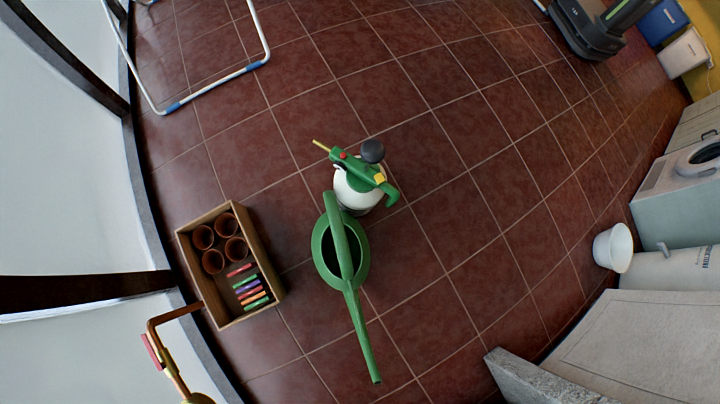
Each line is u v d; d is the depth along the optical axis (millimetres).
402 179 859
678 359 300
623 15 814
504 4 1178
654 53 1584
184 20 891
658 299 522
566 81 1110
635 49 1456
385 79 935
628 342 494
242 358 665
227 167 788
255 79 868
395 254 803
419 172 872
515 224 883
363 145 444
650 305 534
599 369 497
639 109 1227
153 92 802
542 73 1086
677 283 563
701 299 360
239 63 874
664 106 1354
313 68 907
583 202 957
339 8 993
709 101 952
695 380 212
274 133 834
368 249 644
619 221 976
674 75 1467
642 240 972
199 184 763
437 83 964
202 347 615
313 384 678
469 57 1024
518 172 931
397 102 920
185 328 619
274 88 869
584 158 1011
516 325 801
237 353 667
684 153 814
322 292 749
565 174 970
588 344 620
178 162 766
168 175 751
